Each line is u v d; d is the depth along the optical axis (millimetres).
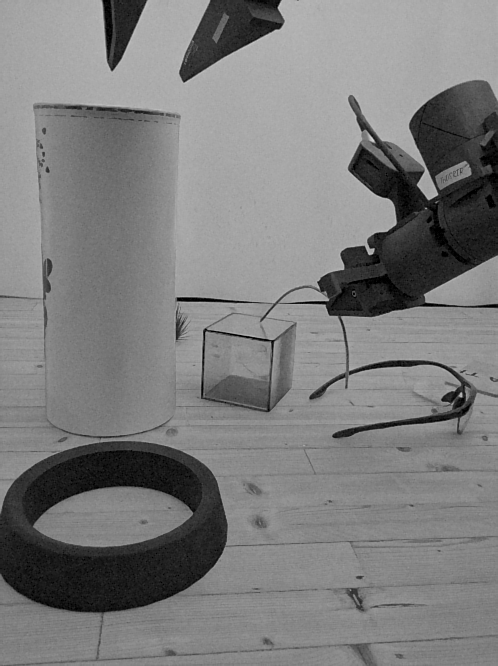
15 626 324
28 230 968
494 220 404
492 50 990
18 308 931
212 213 1021
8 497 382
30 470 414
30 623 327
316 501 457
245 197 1005
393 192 476
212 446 533
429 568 389
